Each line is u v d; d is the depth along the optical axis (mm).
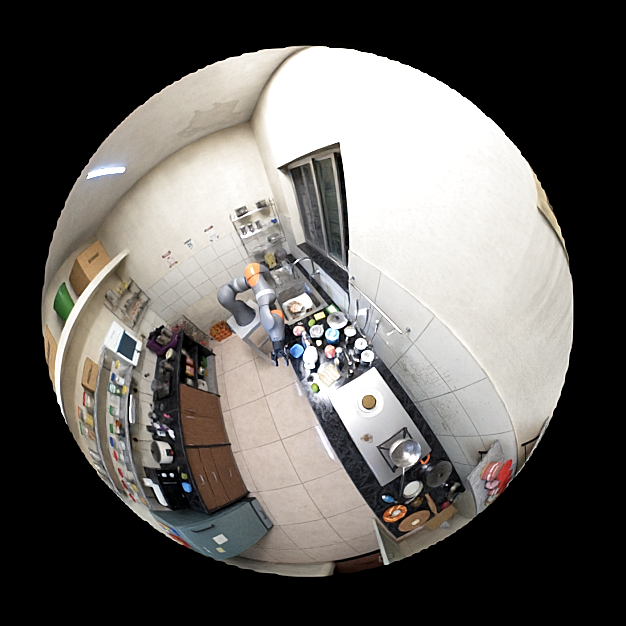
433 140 112
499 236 120
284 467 1122
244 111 467
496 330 195
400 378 806
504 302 158
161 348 1402
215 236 1553
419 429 608
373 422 663
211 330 2222
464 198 158
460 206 180
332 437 727
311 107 255
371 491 425
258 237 1828
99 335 557
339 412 746
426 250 352
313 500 795
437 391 491
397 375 832
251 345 1470
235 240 1711
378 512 285
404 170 251
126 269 1052
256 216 1627
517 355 120
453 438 374
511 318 142
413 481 358
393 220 408
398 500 312
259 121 596
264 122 567
